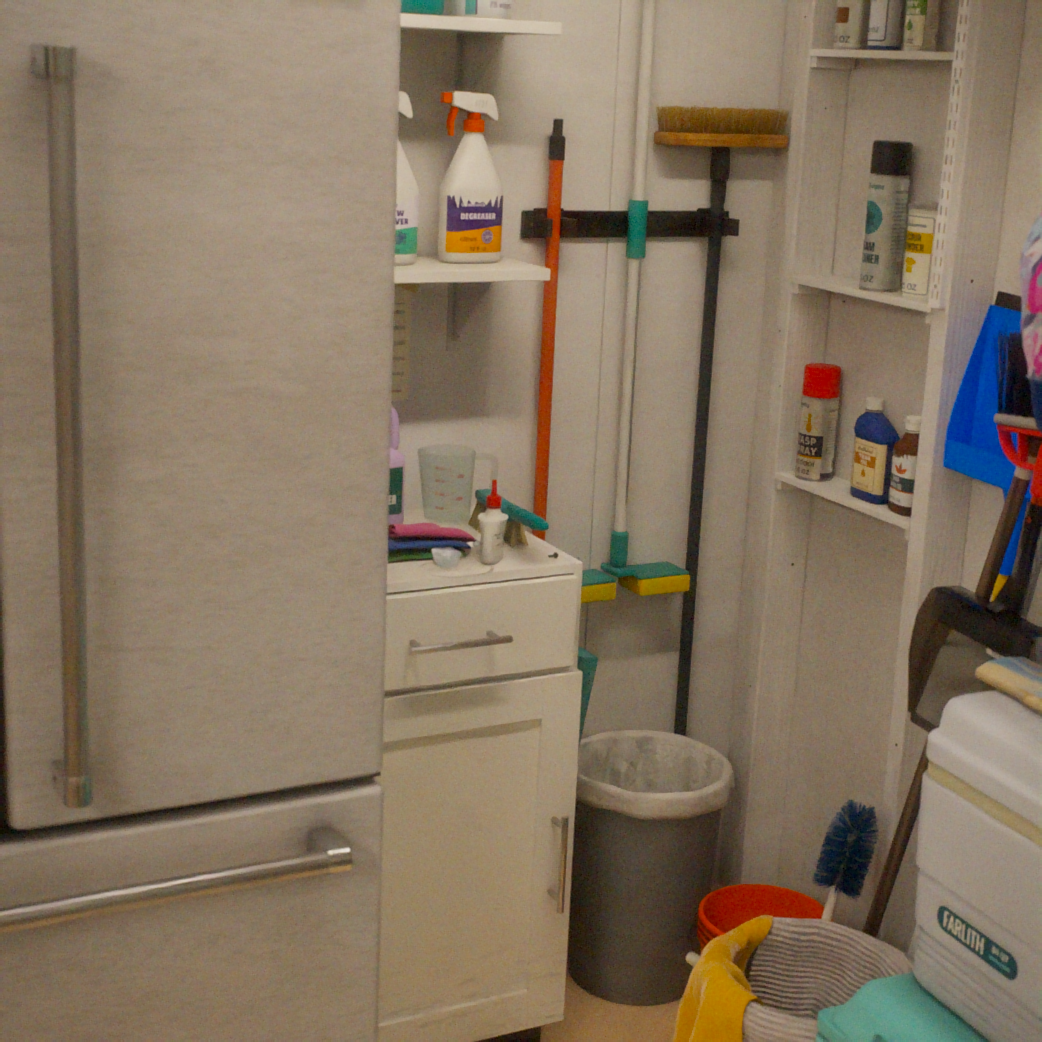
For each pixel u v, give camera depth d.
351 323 1.947
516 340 2.999
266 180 1.859
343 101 1.879
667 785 3.251
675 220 3.073
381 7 1.874
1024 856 2.022
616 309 3.076
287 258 1.892
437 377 2.946
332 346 1.943
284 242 1.886
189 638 1.948
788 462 3.088
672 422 3.191
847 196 2.977
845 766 3.110
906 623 2.790
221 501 1.925
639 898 3.046
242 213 1.856
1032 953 2.032
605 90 2.959
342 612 2.031
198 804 2.036
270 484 1.948
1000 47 2.566
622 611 3.244
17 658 1.865
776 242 3.170
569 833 2.813
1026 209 2.602
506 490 3.063
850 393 3.013
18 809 1.909
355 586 2.031
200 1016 2.074
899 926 2.926
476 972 2.806
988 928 2.100
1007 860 2.052
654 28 2.924
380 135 1.909
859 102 2.929
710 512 3.282
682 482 3.235
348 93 1.879
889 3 2.746
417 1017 2.764
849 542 3.048
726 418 3.245
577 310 3.040
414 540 2.678
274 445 1.938
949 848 2.154
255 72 1.825
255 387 1.911
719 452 3.257
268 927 2.088
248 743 2.015
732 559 3.333
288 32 1.831
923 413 2.713
